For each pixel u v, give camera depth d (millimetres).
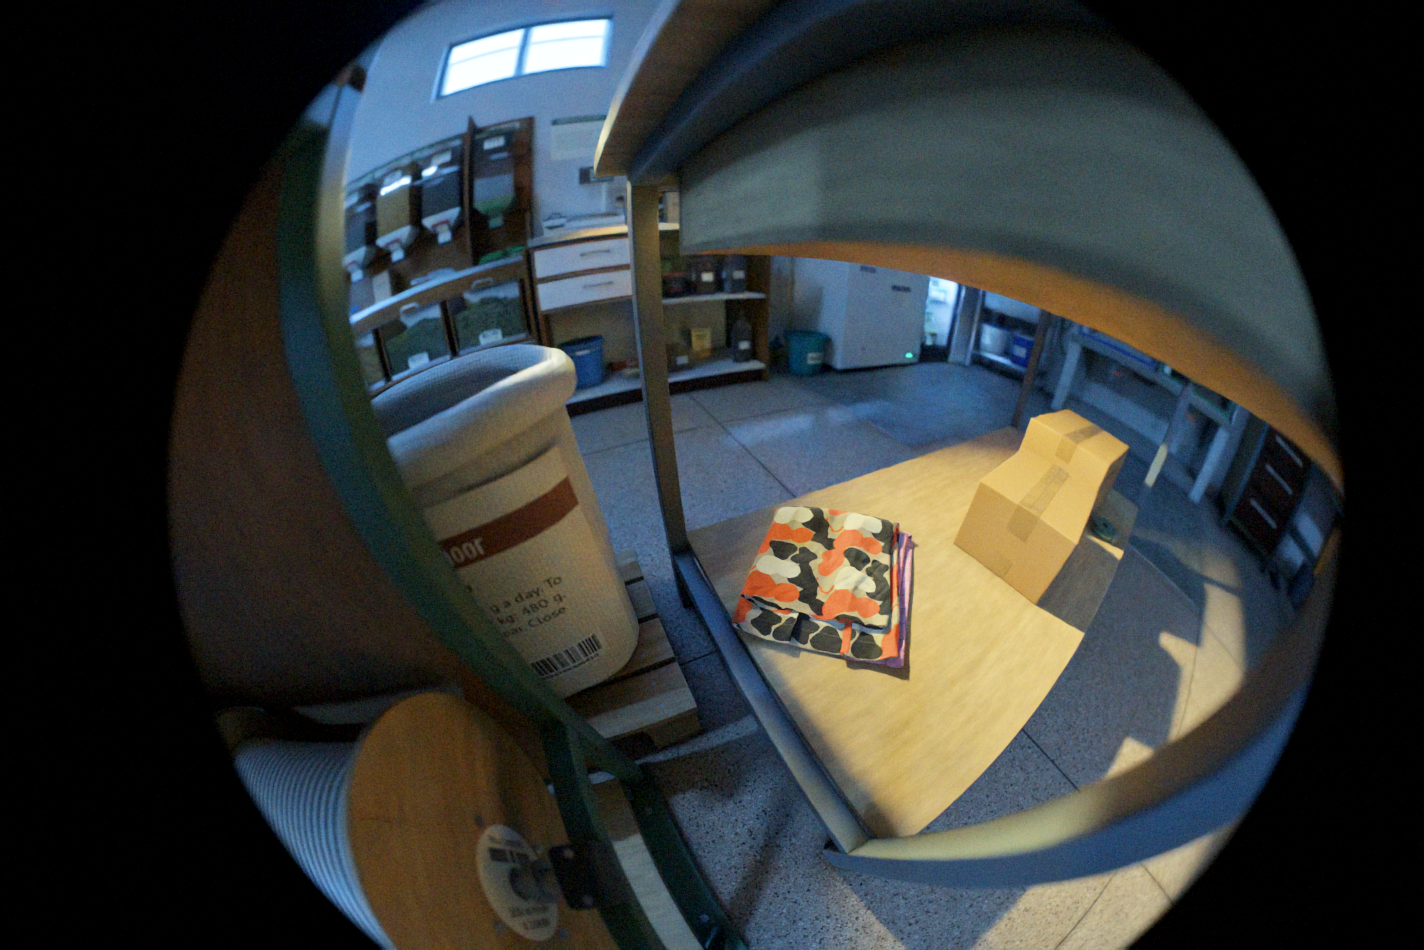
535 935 73
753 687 454
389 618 152
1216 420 853
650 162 239
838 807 311
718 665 663
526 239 1417
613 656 441
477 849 106
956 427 1627
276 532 77
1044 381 2436
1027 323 2428
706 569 617
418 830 72
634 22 732
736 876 332
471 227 1116
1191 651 457
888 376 2269
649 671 536
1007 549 558
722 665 664
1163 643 529
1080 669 562
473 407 208
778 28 62
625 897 132
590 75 939
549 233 1172
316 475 92
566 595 343
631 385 1707
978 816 367
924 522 726
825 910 274
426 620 148
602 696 472
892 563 606
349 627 132
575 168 1321
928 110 72
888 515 745
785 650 489
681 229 312
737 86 109
